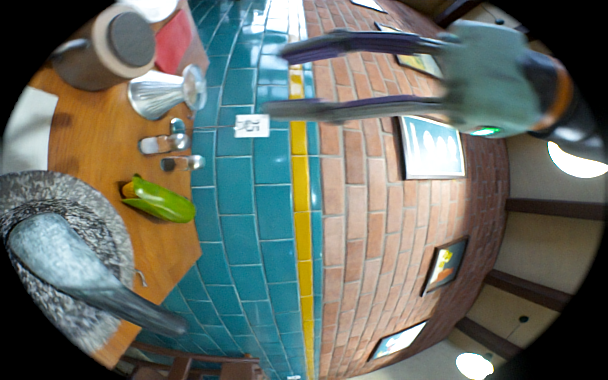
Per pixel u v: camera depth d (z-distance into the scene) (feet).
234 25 1.269
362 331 1.831
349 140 1.617
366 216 1.692
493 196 2.336
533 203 1.814
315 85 1.536
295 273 1.549
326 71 1.549
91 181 0.361
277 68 1.438
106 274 0.184
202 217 1.366
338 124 0.251
